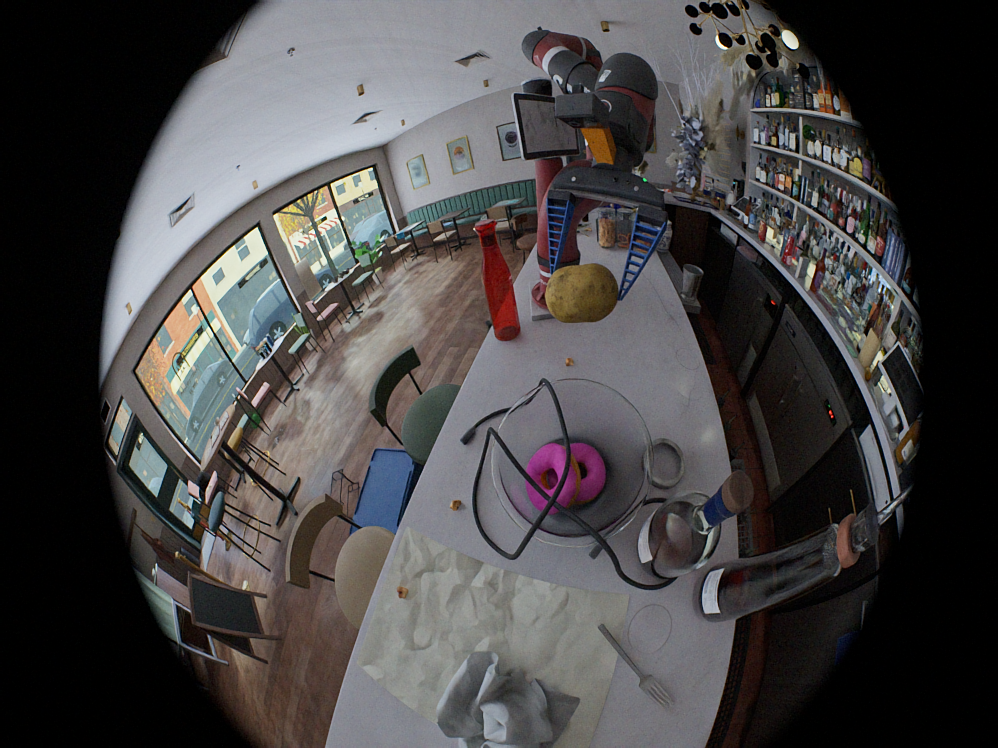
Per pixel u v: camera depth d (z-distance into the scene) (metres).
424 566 0.341
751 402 1.282
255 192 1.749
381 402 0.857
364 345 3.169
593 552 0.308
